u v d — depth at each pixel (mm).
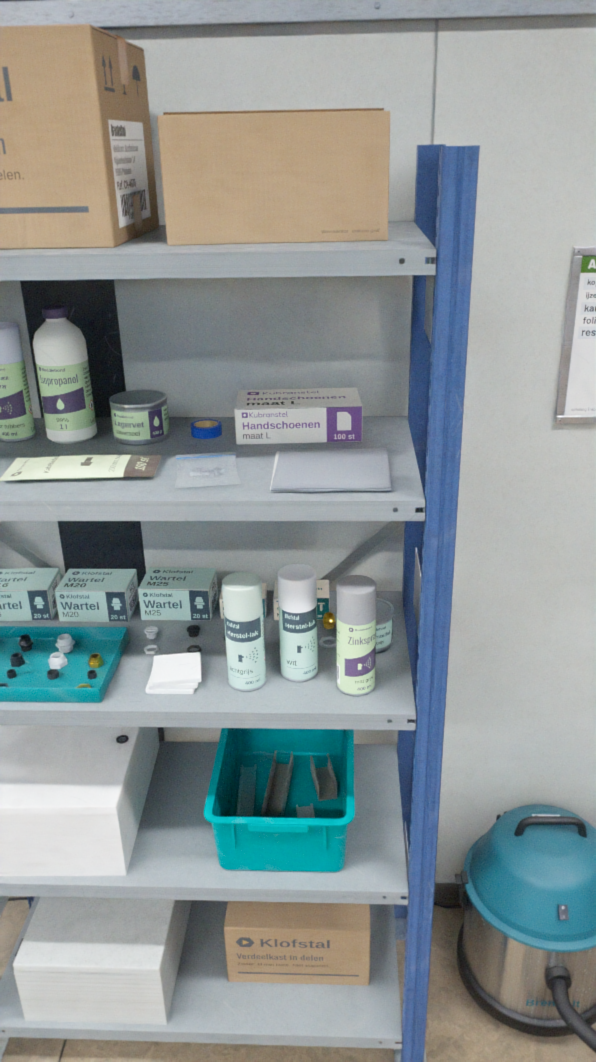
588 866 1742
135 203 1277
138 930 1777
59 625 1668
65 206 1144
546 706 1935
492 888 1785
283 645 1460
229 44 1409
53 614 1694
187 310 1596
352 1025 1754
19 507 1263
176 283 1576
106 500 1254
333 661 1535
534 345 1595
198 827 1713
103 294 1586
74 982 1722
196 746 1943
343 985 1838
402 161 1472
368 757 1897
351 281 1560
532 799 2050
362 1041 1736
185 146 1127
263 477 1328
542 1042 1858
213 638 1614
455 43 1394
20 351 1471
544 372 1615
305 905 1829
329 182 1150
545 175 1471
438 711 1377
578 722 1950
